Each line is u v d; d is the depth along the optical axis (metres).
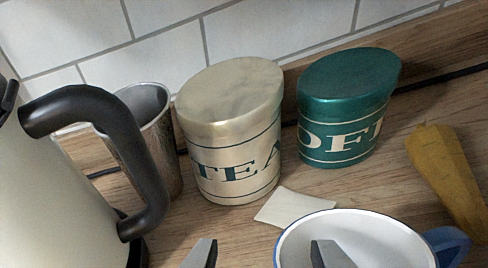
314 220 0.246
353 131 0.339
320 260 0.137
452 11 0.373
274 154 0.354
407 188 0.340
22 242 0.259
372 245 0.249
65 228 0.277
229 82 0.336
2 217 0.242
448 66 0.413
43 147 0.257
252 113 0.299
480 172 0.328
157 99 0.379
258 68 0.334
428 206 0.323
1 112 0.229
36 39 0.401
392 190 0.343
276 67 0.323
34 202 0.252
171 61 0.416
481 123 0.357
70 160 0.297
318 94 0.330
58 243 0.277
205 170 0.365
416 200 0.330
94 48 0.406
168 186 0.404
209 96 0.334
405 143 0.348
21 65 0.423
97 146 0.493
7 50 0.411
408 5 0.380
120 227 0.340
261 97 0.307
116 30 0.391
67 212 0.276
